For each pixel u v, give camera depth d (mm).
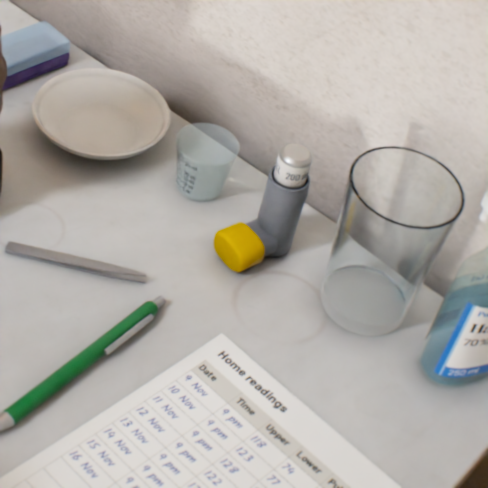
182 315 677
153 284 694
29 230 718
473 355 631
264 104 792
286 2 736
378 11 685
